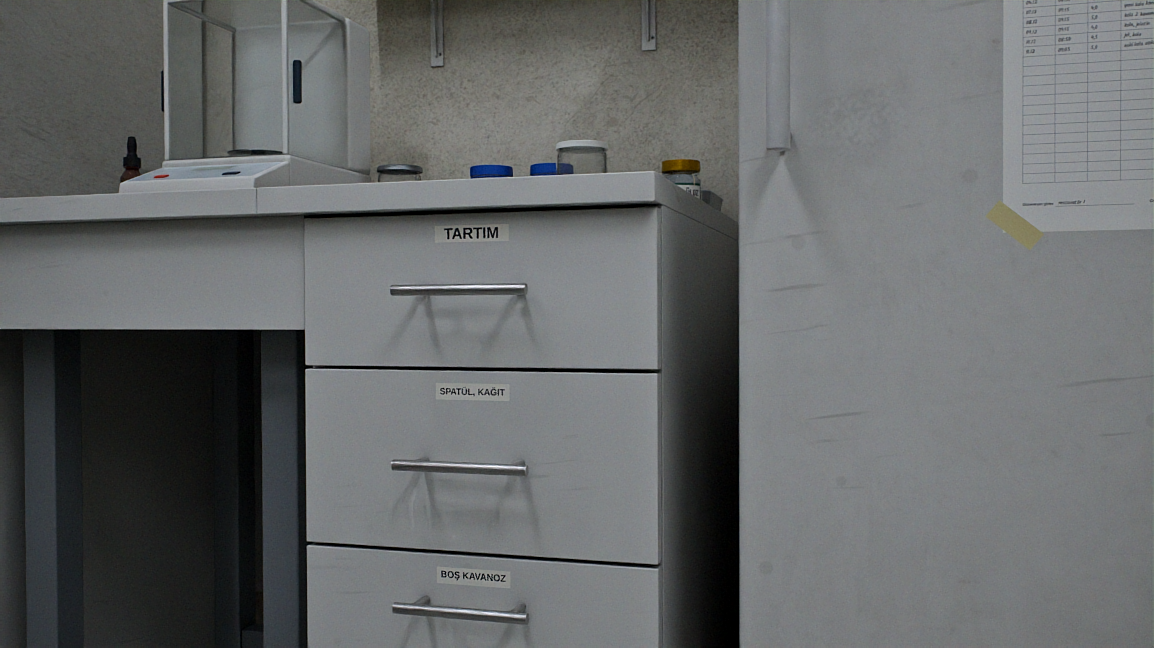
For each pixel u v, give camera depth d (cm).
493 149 177.4
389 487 112.8
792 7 99.4
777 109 93.9
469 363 109.9
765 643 101.0
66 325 124.9
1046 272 93.5
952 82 95.5
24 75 151.4
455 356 110.4
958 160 95.5
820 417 99.2
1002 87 94.3
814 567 99.6
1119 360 92.0
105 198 120.1
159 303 121.2
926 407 96.6
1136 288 91.5
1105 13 91.8
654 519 104.6
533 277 107.8
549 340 107.4
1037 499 94.0
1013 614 94.7
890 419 97.5
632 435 105.1
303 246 115.8
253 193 114.6
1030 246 93.8
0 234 127.4
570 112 173.5
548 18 174.3
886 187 97.3
